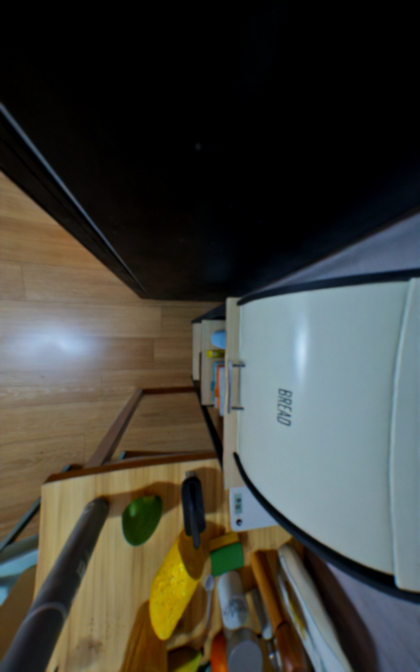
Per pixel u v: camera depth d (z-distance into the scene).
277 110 0.166
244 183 0.231
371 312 0.195
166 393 1.219
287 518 0.258
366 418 0.206
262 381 0.273
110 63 0.145
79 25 0.134
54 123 0.181
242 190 0.241
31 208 1.008
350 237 0.371
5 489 1.132
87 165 0.215
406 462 0.201
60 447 1.151
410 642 0.380
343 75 0.154
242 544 0.534
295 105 0.165
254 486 0.301
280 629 0.439
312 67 0.148
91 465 0.533
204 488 0.500
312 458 0.230
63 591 0.325
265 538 0.544
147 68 0.145
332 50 0.143
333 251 0.466
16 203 0.998
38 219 1.015
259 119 0.171
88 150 0.199
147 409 1.210
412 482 0.203
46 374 1.095
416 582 0.213
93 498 0.456
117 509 0.468
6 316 1.037
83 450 1.174
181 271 0.554
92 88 0.157
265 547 0.546
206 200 0.257
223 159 0.202
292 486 0.248
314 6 0.129
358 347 0.201
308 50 0.141
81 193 0.255
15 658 0.282
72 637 0.480
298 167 0.215
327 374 0.213
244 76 0.148
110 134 0.184
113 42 0.138
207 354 0.710
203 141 0.185
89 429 1.165
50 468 1.155
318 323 0.213
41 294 1.049
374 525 0.217
